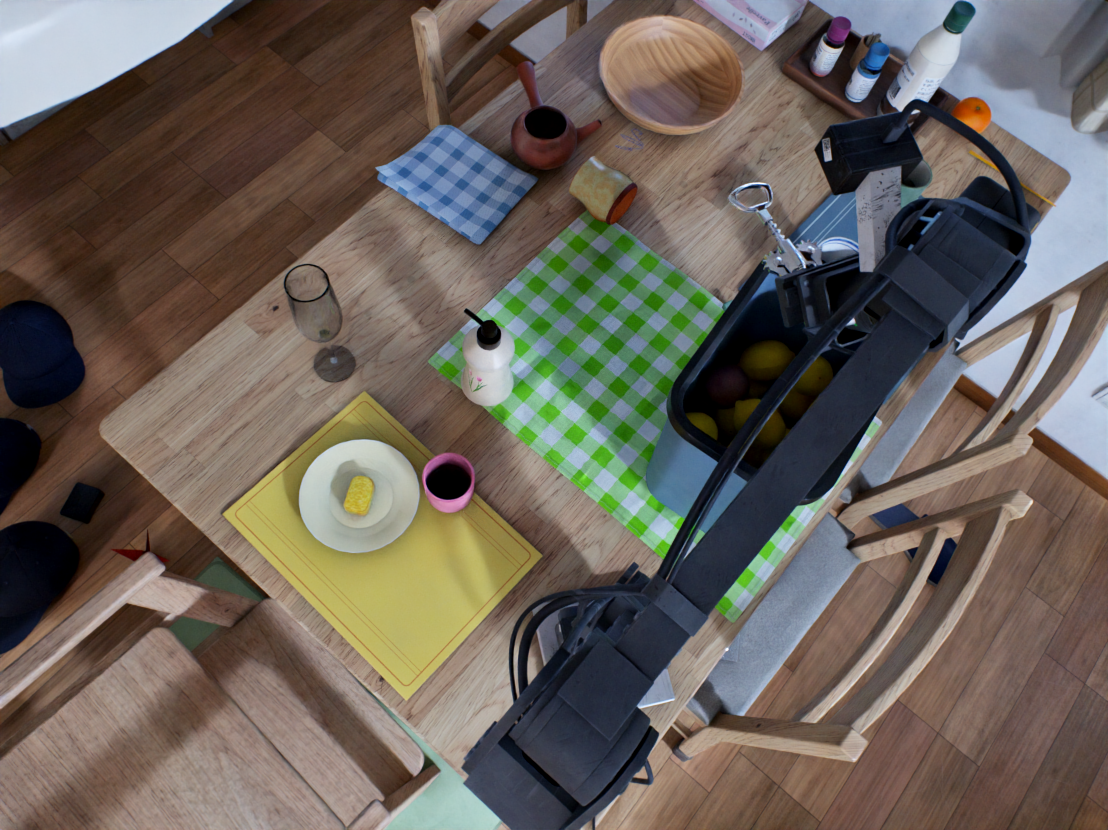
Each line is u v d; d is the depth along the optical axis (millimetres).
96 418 1850
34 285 1957
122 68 250
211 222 2067
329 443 1118
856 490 1480
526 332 1214
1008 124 1521
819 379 1009
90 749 1117
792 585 1399
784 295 726
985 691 1811
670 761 1695
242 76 2247
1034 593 1908
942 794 1722
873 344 539
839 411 533
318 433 1122
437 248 1254
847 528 1451
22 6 225
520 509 1113
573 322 1228
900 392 1238
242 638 1435
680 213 1322
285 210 2101
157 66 2232
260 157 2154
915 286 522
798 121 1419
